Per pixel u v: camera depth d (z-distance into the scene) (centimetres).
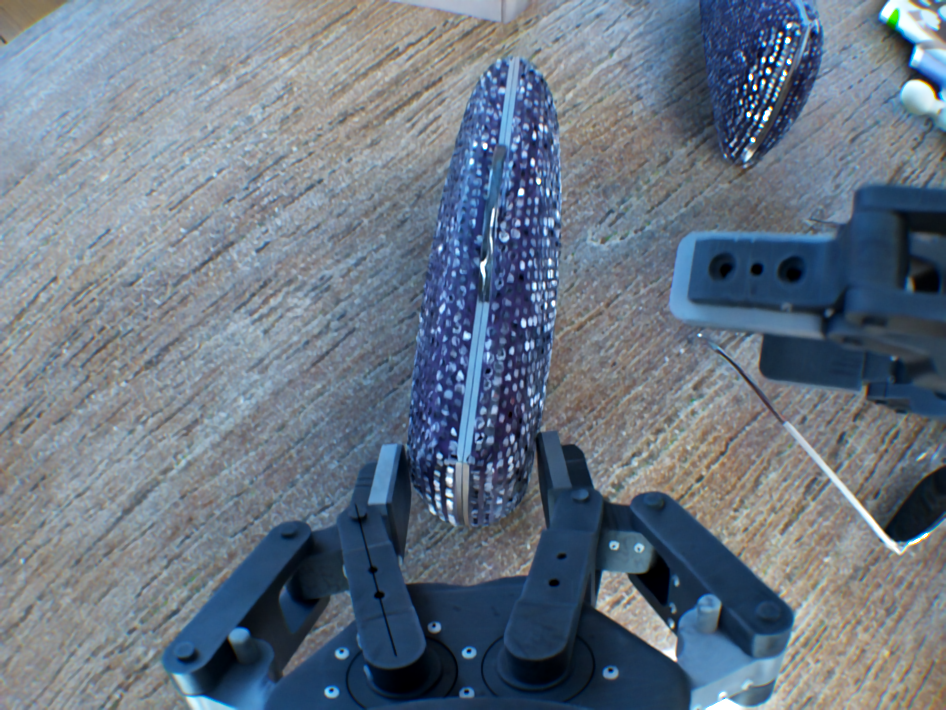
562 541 14.0
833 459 27.2
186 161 33.8
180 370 29.1
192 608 25.1
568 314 30.0
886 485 26.6
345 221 32.0
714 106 33.0
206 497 26.9
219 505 26.8
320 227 31.9
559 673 10.7
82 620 24.6
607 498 26.9
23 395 28.7
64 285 31.0
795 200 32.5
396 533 17.6
